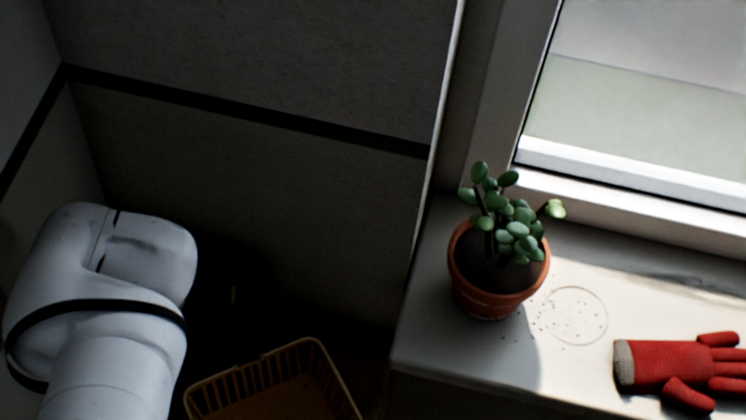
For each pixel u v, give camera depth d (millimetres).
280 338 1232
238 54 850
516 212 944
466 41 956
